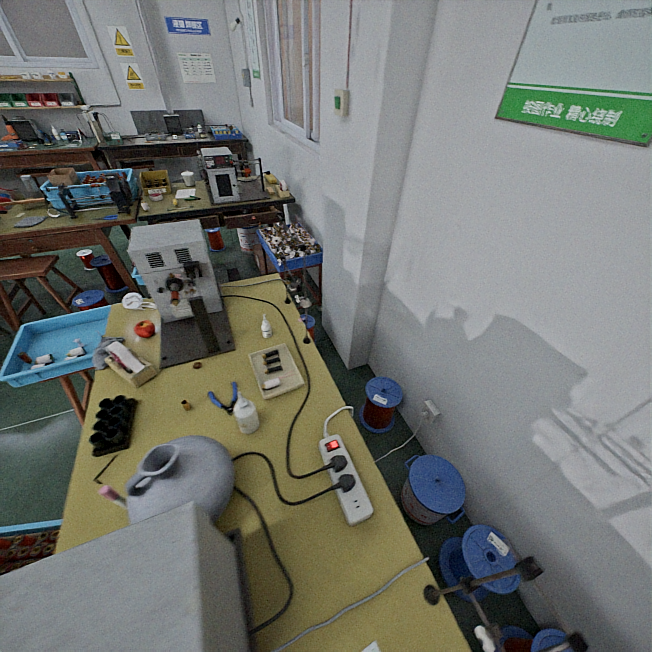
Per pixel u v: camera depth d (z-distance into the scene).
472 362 1.083
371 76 0.982
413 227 1.212
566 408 0.794
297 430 0.845
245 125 4.084
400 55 0.905
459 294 1.061
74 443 1.572
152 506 0.545
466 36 0.802
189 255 1.015
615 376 0.669
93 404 0.894
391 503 0.710
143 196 2.309
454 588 0.484
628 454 0.683
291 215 2.964
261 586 0.594
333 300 1.910
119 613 0.327
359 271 1.439
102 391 0.929
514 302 0.862
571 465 0.820
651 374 0.608
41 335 1.435
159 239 0.998
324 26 1.481
